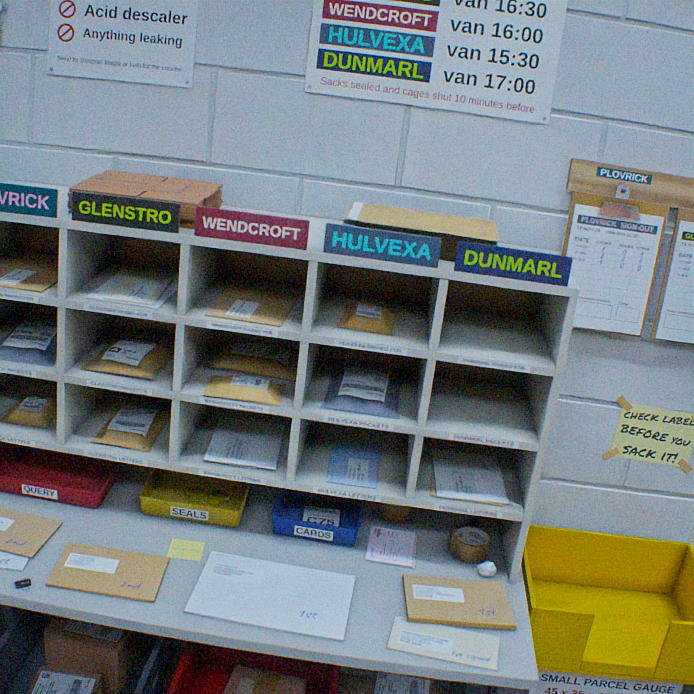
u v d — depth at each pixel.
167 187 1.977
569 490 2.300
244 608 1.805
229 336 2.226
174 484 2.246
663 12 1.917
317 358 2.192
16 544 1.898
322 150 2.083
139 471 2.292
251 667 2.419
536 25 1.950
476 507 1.957
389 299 2.155
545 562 2.333
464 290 2.140
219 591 1.849
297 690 2.198
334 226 1.789
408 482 1.950
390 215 1.934
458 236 1.847
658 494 2.289
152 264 2.185
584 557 2.320
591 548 2.309
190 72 2.047
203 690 2.331
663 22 1.924
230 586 1.871
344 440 2.189
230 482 2.277
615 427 2.236
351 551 2.065
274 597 1.854
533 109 2.009
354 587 1.932
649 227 2.033
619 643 2.118
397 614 1.857
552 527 2.306
